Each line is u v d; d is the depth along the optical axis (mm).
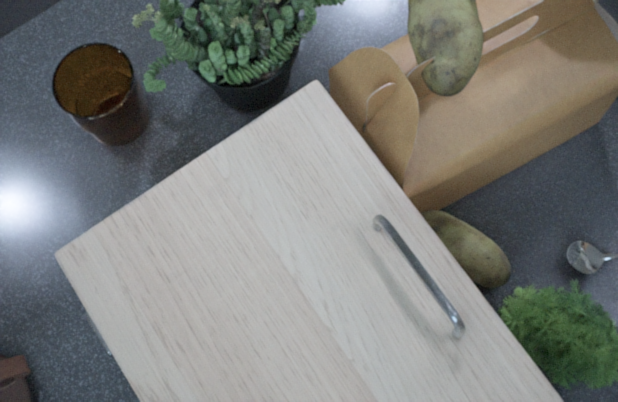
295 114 642
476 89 693
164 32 686
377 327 588
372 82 664
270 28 752
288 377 581
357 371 579
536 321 680
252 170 630
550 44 701
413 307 590
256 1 724
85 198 815
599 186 788
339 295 596
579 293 758
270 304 597
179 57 725
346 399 574
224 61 743
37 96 853
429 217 739
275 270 605
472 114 689
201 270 608
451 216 740
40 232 807
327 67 844
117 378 759
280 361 584
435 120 687
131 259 614
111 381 759
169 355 590
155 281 607
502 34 707
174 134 831
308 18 715
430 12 630
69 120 842
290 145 634
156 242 617
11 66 866
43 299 786
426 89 682
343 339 586
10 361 688
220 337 592
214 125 831
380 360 580
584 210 782
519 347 578
